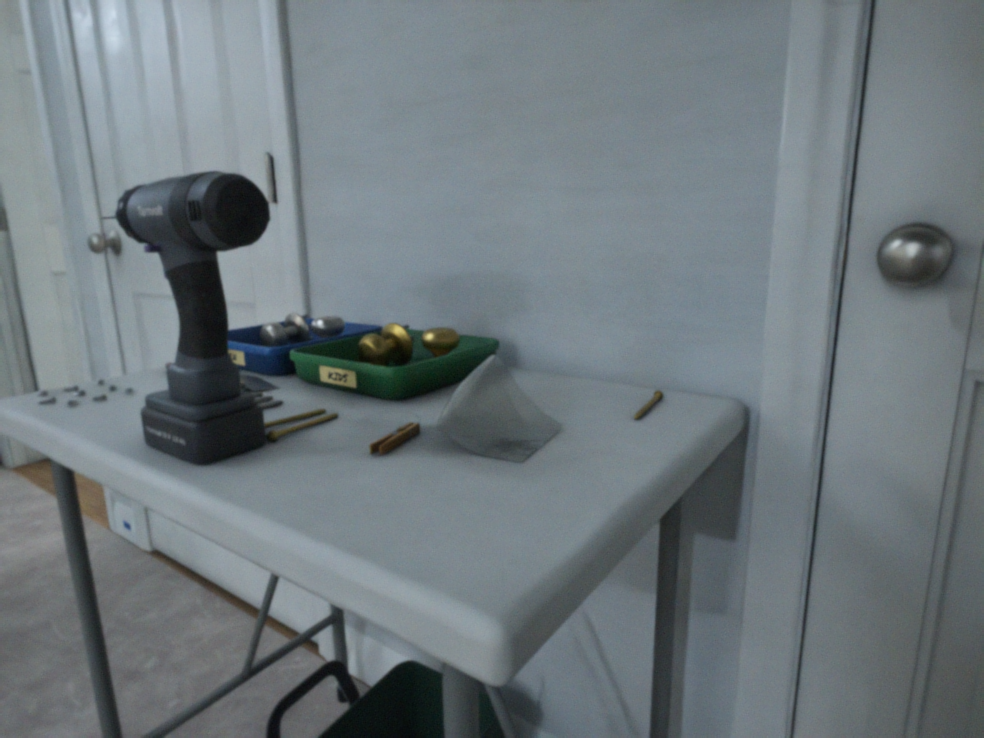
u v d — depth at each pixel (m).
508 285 0.916
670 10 0.708
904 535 0.671
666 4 0.710
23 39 2.400
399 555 0.388
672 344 0.784
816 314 0.670
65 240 1.787
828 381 0.688
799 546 0.729
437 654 0.345
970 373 0.610
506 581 0.358
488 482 0.497
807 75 0.628
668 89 0.727
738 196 0.704
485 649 0.321
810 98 0.630
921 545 0.663
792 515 0.726
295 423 0.658
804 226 0.657
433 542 0.404
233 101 1.236
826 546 0.721
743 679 0.798
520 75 0.837
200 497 0.485
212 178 0.477
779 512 0.732
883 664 0.709
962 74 0.570
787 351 0.690
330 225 1.123
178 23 1.288
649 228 0.773
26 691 1.309
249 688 1.306
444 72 0.910
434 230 0.980
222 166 1.290
